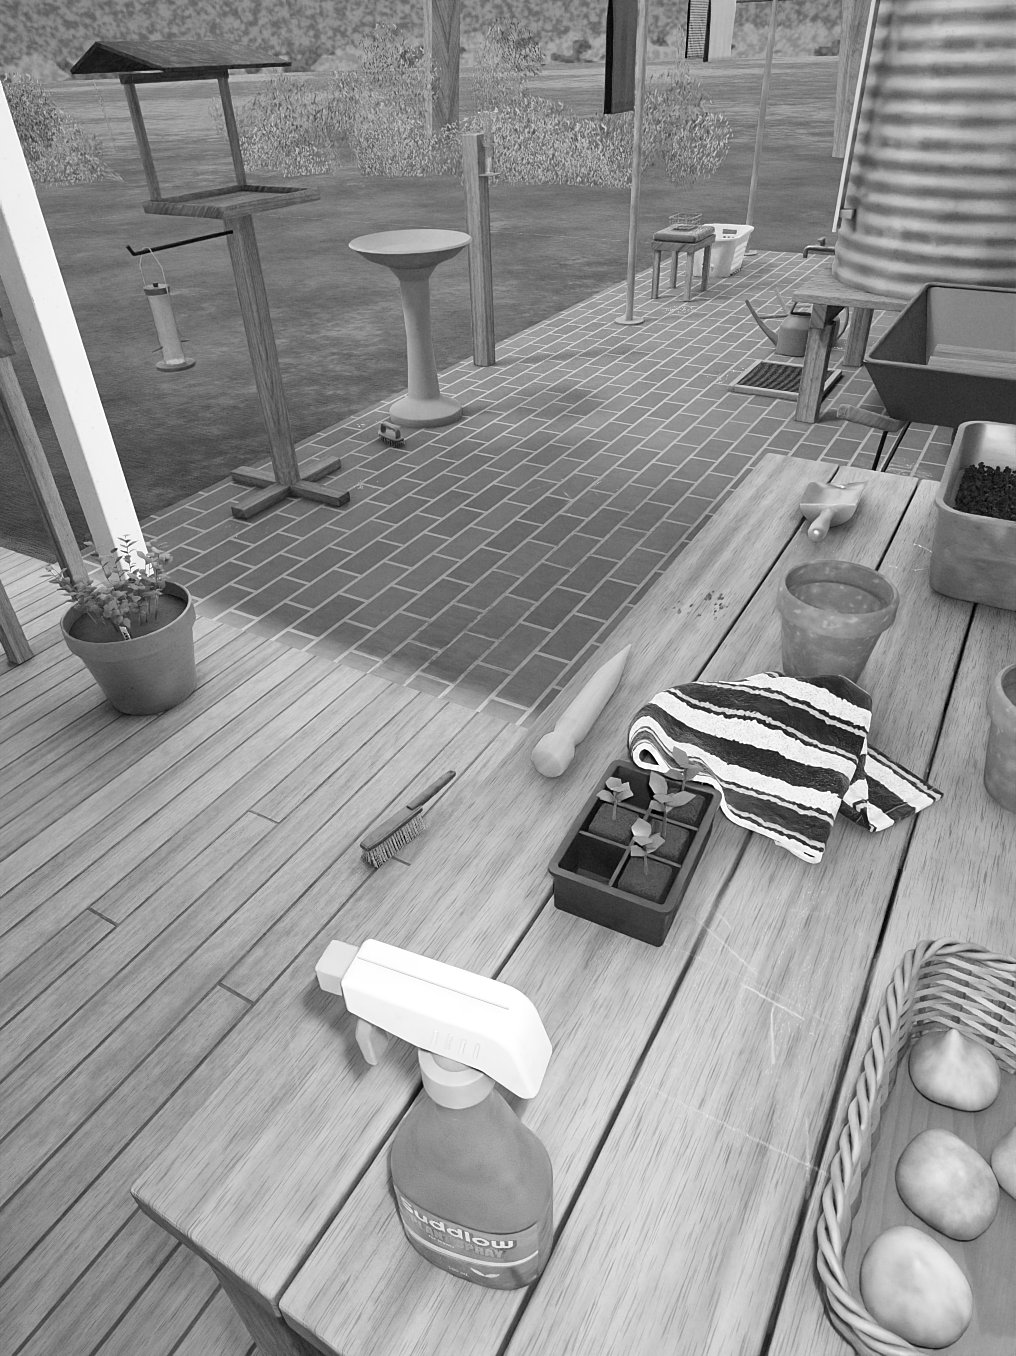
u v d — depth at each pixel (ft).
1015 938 2.026
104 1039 5.030
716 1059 1.805
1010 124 9.769
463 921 2.107
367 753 7.013
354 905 5.771
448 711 7.429
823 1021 1.868
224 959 5.453
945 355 9.778
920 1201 1.486
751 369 14.546
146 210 9.036
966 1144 1.518
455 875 2.224
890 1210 1.542
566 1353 1.407
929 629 3.083
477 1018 1.094
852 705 2.541
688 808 2.186
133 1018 5.135
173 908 5.790
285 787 6.714
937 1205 1.466
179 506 10.951
